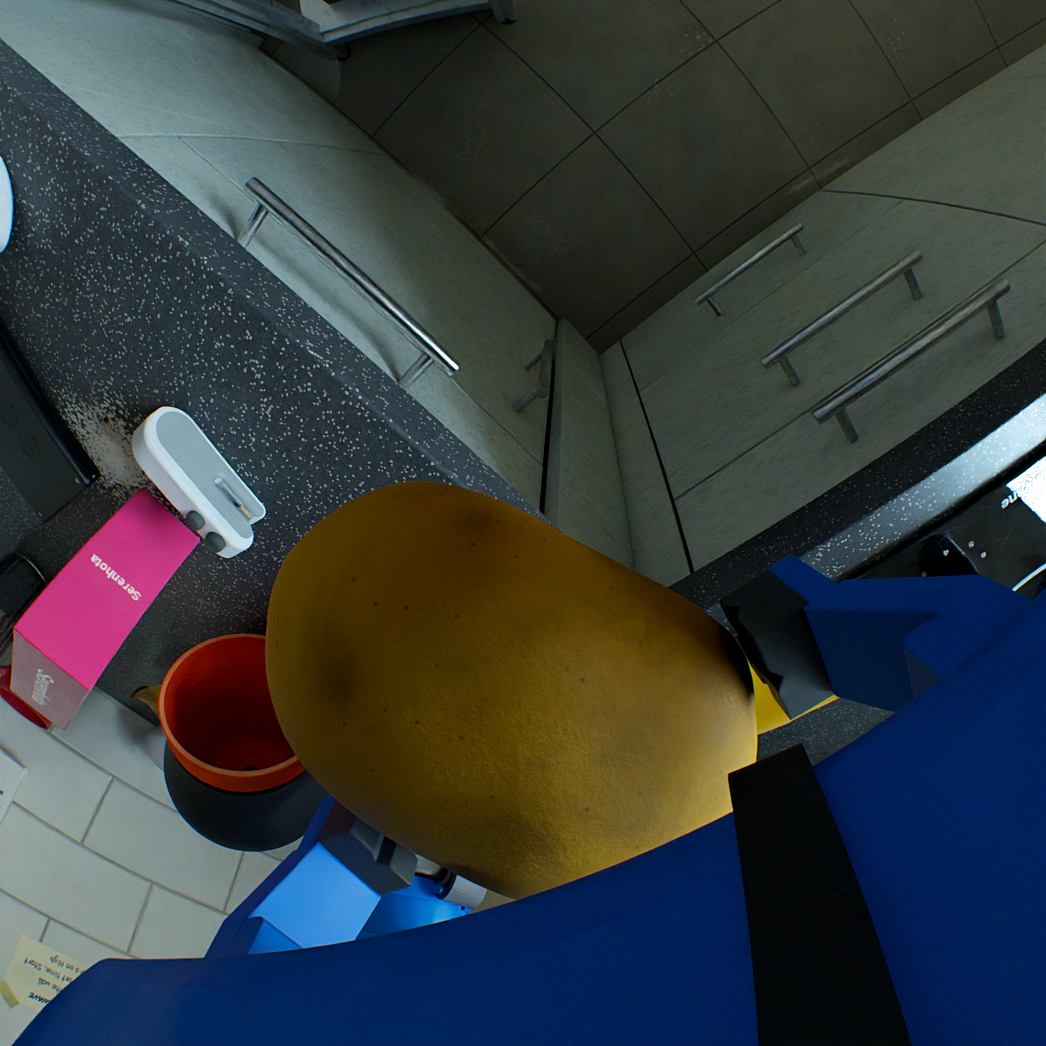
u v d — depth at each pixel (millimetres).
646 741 58
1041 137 300
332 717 56
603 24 641
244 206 296
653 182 842
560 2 616
